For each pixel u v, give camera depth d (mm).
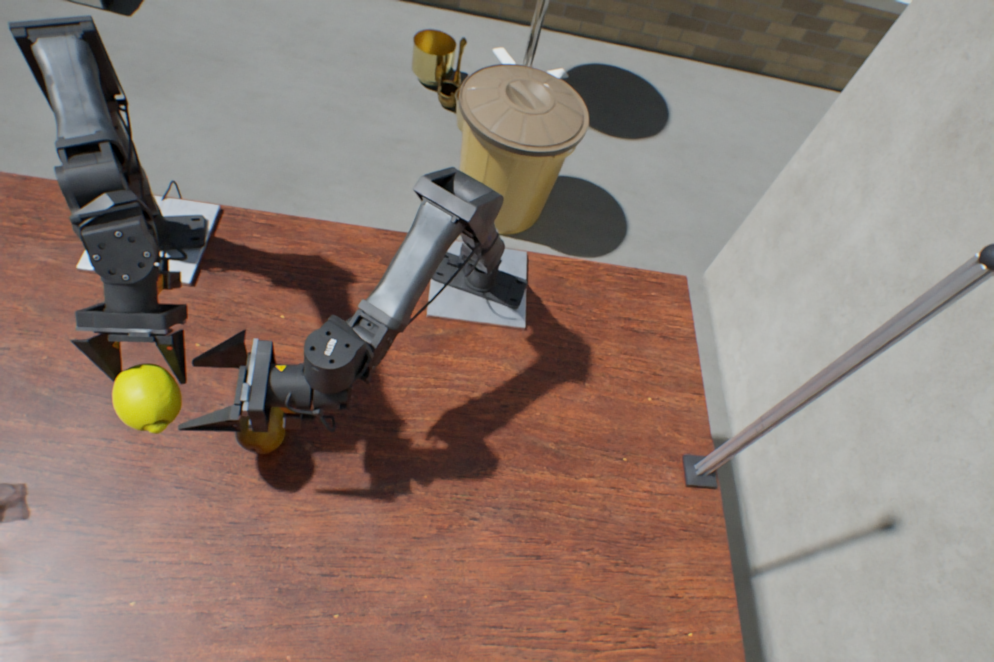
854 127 1731
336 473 999
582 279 1321
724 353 2319
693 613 995
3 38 2501
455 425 1086
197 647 836
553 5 3232
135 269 650
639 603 987
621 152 2906
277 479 976
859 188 1683
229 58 2707
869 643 1460
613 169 2829
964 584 1237
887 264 1550
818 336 1787
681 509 1088
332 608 895
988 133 1303
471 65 3026
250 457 985
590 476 1086
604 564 1009
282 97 2644
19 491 892
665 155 2962
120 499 914
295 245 1218
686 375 1243
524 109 2065
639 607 983
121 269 644
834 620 1583
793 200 1987
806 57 3459
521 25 3301
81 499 903
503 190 2241
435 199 796
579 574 992
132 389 748
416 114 2756
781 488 1874
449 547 974
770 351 2021
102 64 795
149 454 956
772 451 1943
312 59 2813
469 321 1198
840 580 1580
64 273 1087
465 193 852
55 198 1164
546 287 1289
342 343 732
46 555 857
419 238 808
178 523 913
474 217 799
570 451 1104
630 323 1284
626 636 956
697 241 2692
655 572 1019
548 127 2068
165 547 892
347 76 2799
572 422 1135
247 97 2602
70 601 835
